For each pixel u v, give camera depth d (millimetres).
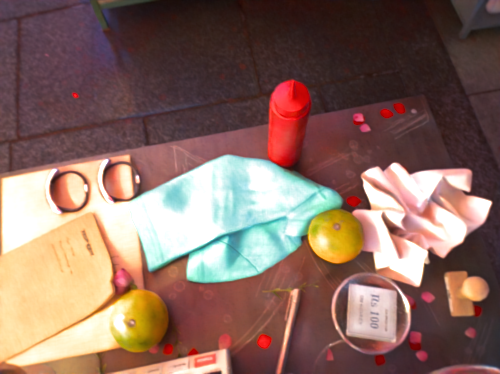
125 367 617
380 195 651
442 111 1726
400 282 652
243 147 736
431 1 1928
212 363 573
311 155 728
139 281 654
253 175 706
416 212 673
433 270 657
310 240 639
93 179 714
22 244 677
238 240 671
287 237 676
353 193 703
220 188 690
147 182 716
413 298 643
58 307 639
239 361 617
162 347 625
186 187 697
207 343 626
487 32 1865
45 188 691
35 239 676
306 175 715
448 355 615
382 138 737
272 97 582
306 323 633
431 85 1769
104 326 632
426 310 637
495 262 1512
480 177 1625
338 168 719
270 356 619
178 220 675
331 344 623
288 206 682
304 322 634
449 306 638
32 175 718
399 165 683
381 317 611
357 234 617
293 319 626
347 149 731
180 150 735
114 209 695
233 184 696
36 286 650
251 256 666
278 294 648
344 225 617
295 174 695
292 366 614
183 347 625
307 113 574
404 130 741
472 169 1637
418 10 1907
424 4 1919
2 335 625
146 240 677
